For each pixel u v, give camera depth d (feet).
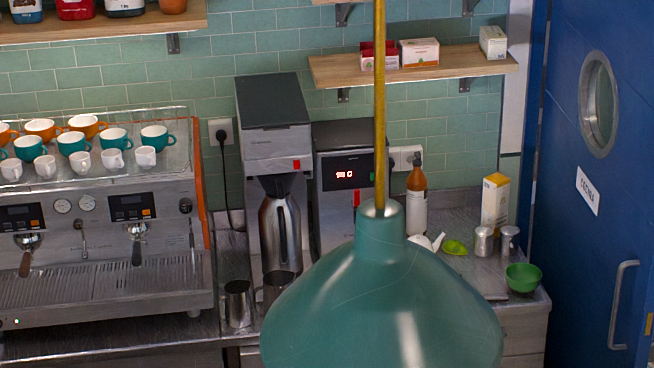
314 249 10.971
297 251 10.135
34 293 9.712
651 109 8.140
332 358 3.308
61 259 9.951
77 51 10.162
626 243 8.926
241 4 10.161
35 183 8.992
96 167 9.396
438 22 10.571
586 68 9.614
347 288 3.363
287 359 3.414
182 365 9.722
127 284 9.603
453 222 11.401
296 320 3.459
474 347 3.398
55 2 9.473
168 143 9.607
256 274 10.353
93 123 9.823
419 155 10.514
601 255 9.608
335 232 10.434
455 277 3.553
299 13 10.298
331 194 10.193
